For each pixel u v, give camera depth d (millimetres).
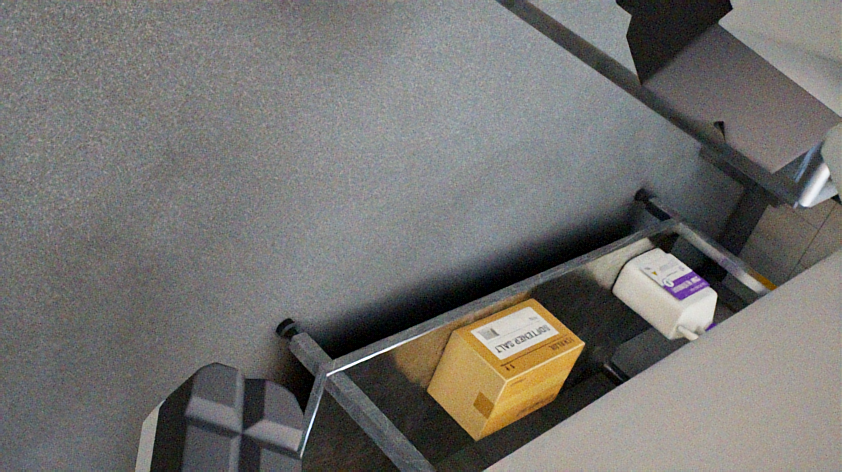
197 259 1789
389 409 2324
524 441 2989
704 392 52
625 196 2976
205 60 1513
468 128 2143
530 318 2428
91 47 1358
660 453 52
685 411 52
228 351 2036
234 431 135
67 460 1888
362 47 1744
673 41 80
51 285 1580
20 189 1423
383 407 2295
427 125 2029
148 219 1640
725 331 53
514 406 2344
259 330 2067
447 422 2626
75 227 1540
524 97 2224
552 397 2499
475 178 2296
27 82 1323
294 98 1703
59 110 1386
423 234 2289
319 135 1811
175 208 1668
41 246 1516
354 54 1740
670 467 51
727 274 3893
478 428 2304
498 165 2332
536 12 1102
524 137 2336
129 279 1697
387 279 2302
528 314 2438
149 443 136
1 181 1392
